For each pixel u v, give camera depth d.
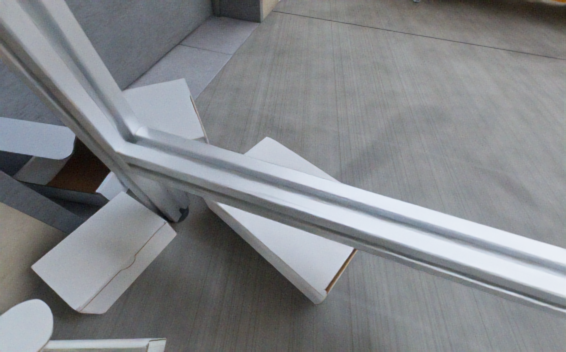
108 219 0.378
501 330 0.355
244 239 0.414
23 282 0.346
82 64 0.195
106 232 0.366
